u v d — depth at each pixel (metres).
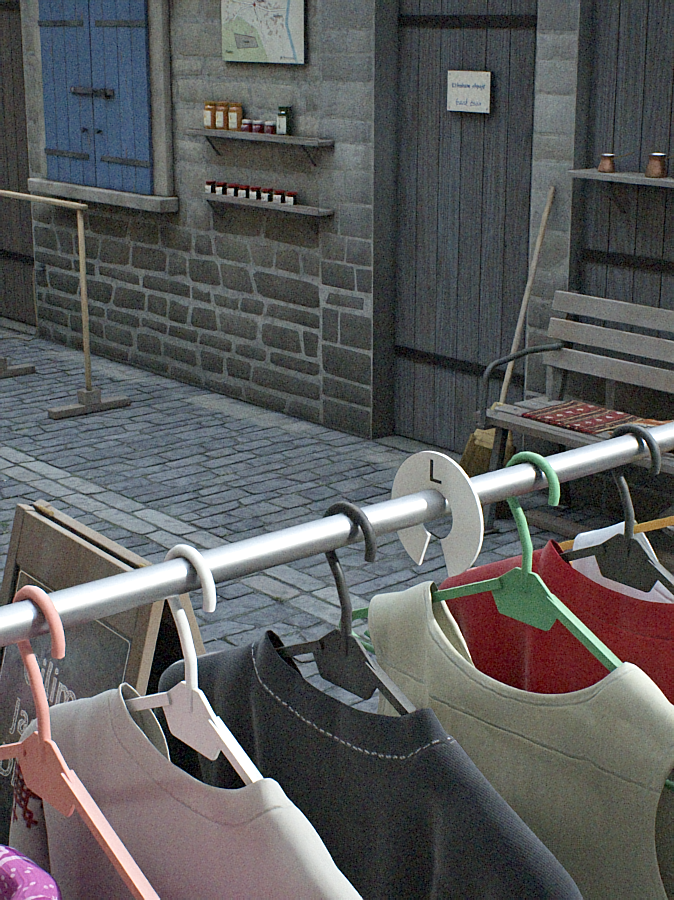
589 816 1.109
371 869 1.016
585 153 5.535
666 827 1.095
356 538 0.987
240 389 7.359
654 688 1.059
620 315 5.326
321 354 6.828
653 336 5.457
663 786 1.067
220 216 7.193
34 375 7.889
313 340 6.851
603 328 5.383
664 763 1.045
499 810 0.927
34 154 8.464
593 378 5.615
